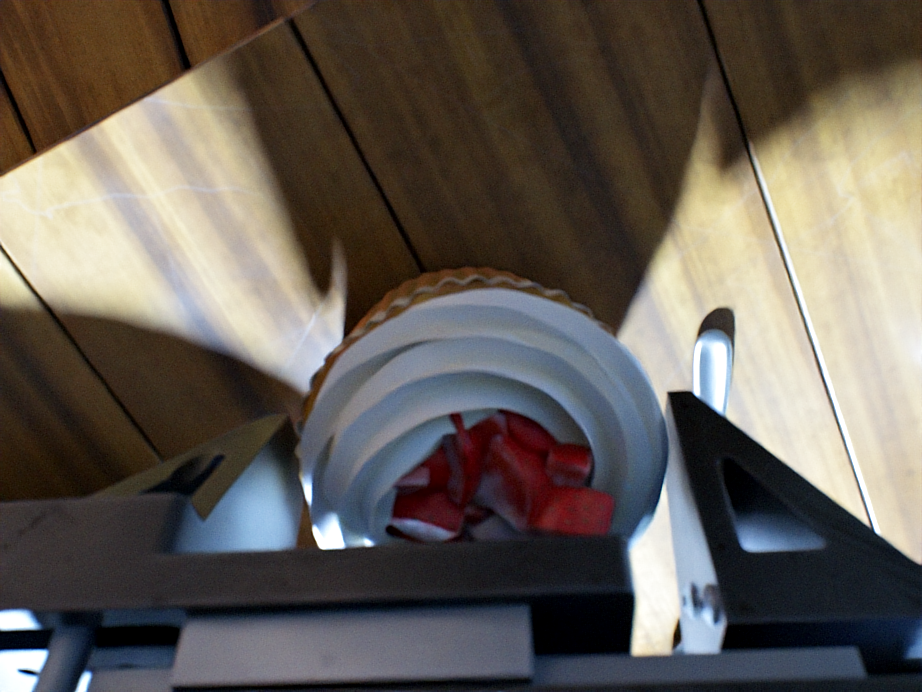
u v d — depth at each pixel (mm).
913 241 161
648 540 188
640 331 166
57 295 157
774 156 153
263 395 168
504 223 156
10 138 436
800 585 108
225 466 124
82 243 153
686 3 142
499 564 88
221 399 168
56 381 164
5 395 165
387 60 143
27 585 93
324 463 128
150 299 158
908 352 171
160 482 120
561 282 161
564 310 126
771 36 144
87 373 164
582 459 123
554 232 157
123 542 96
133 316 160
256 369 165
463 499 122
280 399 168
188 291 158
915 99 150
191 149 147
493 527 128
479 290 127
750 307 165
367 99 145
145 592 91
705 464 126
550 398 122
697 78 147
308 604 88
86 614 91
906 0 143
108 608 90
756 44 145
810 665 84
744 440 128
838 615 104
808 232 159
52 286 156
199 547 104
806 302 165
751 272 162
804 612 105
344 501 118
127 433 170
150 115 145
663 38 144
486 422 122
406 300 138
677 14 142
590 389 121
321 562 91
